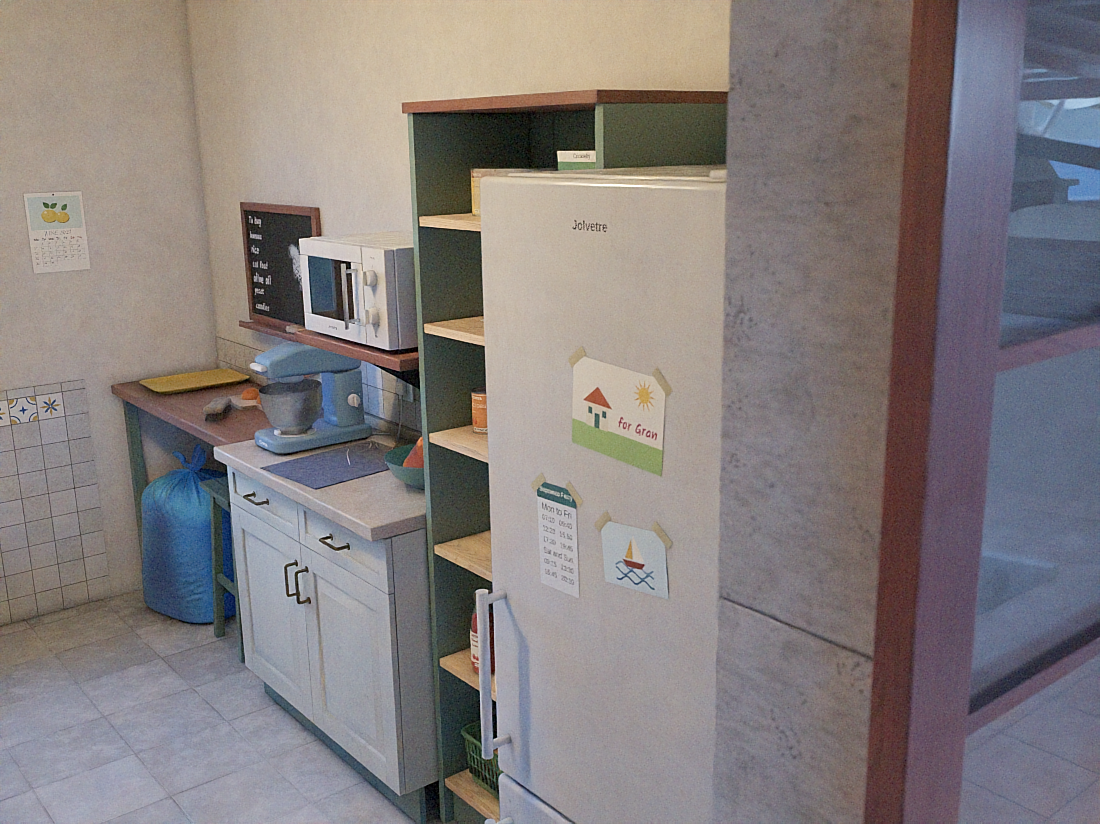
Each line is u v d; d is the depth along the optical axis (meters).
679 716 1.719
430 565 2.868
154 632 4.273
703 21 2.312
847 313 0.945
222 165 4.355
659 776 1.783
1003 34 0.820
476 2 2.905
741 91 0.995
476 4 2.907
